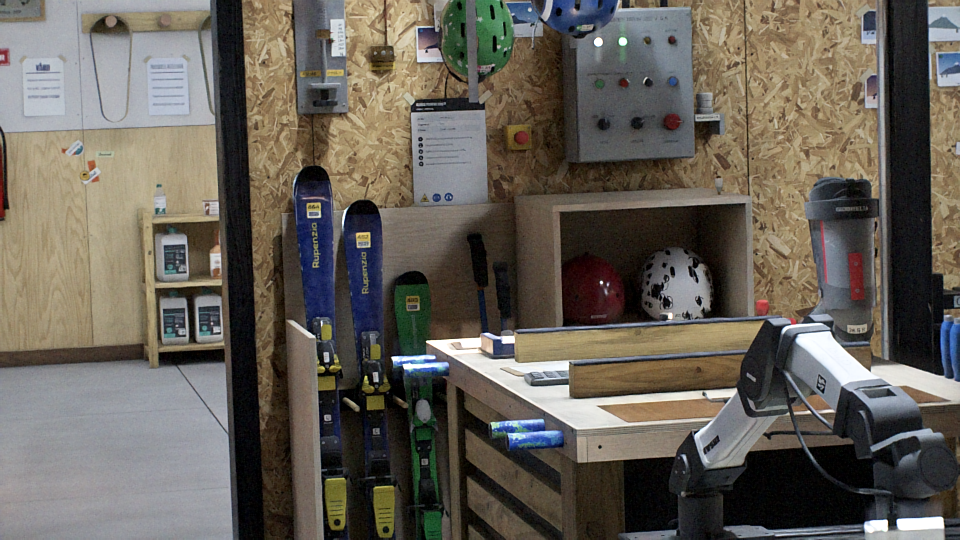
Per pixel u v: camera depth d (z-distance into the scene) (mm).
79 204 12581
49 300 12591
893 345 6148
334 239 6620
